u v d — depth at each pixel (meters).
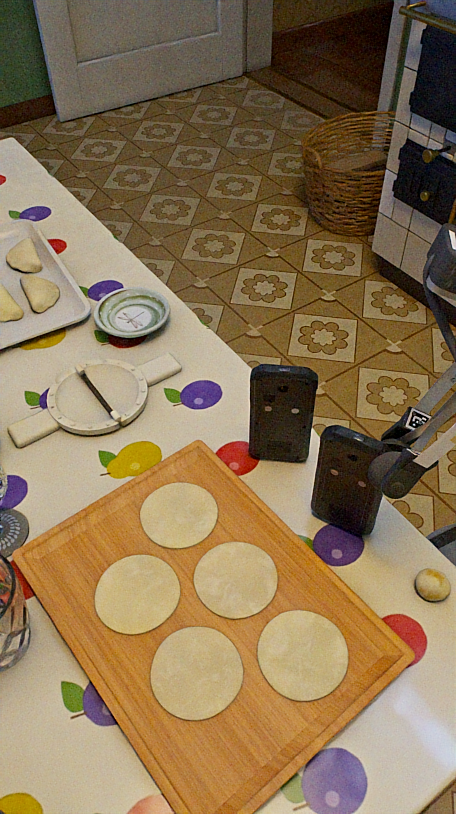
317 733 0.489
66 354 0.790
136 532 0.612
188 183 2.576
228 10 3.036
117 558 0.594
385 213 1.950
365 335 1.950
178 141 2.823
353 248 2.261
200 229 2.350
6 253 0.934
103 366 0.761
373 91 3.166
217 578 0.576
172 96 3.146
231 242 2.292
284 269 2.180
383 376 1.832
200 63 3.128
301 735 0.490
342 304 2.051
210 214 2.418
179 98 3.130
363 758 0.486
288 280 2.139
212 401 0.735
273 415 0.621
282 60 3.450
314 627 0.545
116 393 0.739
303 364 1.867
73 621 0.551
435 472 1.603
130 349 0.796
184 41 3.018
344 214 2.219
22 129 2.916
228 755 0.482
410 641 0.546
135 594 0.567
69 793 0.472
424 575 0.565
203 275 2.161
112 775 0.480
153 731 0.493
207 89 3.200
